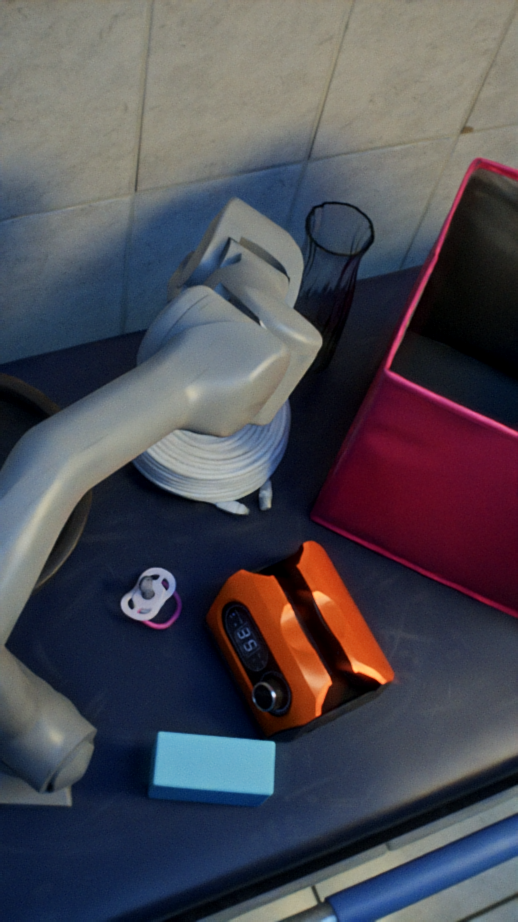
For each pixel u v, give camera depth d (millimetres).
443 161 1223
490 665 980
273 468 1014
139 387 518
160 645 941
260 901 902
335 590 905
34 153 956
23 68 861
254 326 573
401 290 1185
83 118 941
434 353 1128
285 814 886
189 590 971
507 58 1093
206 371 548
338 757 917
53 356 1069
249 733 916
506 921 1633
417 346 1129
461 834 1690
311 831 882
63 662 920
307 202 1193
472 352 1124
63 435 472
